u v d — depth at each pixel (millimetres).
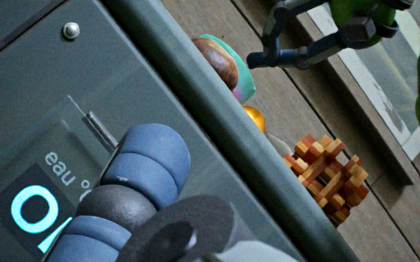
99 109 361
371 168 1209
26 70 346
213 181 385
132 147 129
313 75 1171
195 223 71
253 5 1132
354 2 586
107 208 115
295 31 1160
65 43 355
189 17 1083
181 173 132
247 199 393
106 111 362
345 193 470
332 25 1166
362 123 1201
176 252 67
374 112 1180
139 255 72
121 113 366
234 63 436
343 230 1175
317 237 404
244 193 392
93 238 108
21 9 346
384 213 1216
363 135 1206
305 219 401
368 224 1199
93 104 360
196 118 389
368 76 1190
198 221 71
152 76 375
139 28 370
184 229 70
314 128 1164
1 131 338
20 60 345
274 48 639
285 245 401
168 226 73
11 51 343
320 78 1176
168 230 72
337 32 632
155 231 74
